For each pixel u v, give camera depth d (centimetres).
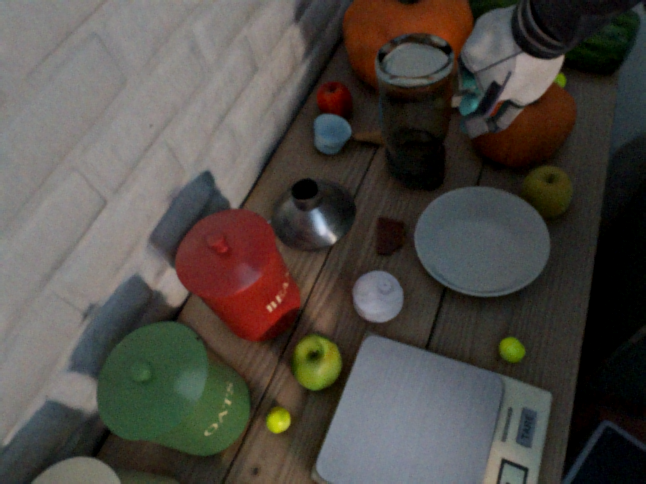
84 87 43.7
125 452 57.1
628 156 110.1
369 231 68.3
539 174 61.0
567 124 62.8
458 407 50.3
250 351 61.5
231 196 72.7
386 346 55.5
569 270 59.4
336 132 78.9
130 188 52.9
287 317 60.6
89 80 44.0
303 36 80.9
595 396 133.3
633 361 102.3
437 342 57.5
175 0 51.5
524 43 36.3
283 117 81.8
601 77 76.6
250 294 51.1
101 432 58.4
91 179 47.6
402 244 66.1
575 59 75.1
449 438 48.8
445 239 63.5
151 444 57.1
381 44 72.3
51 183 43.5
